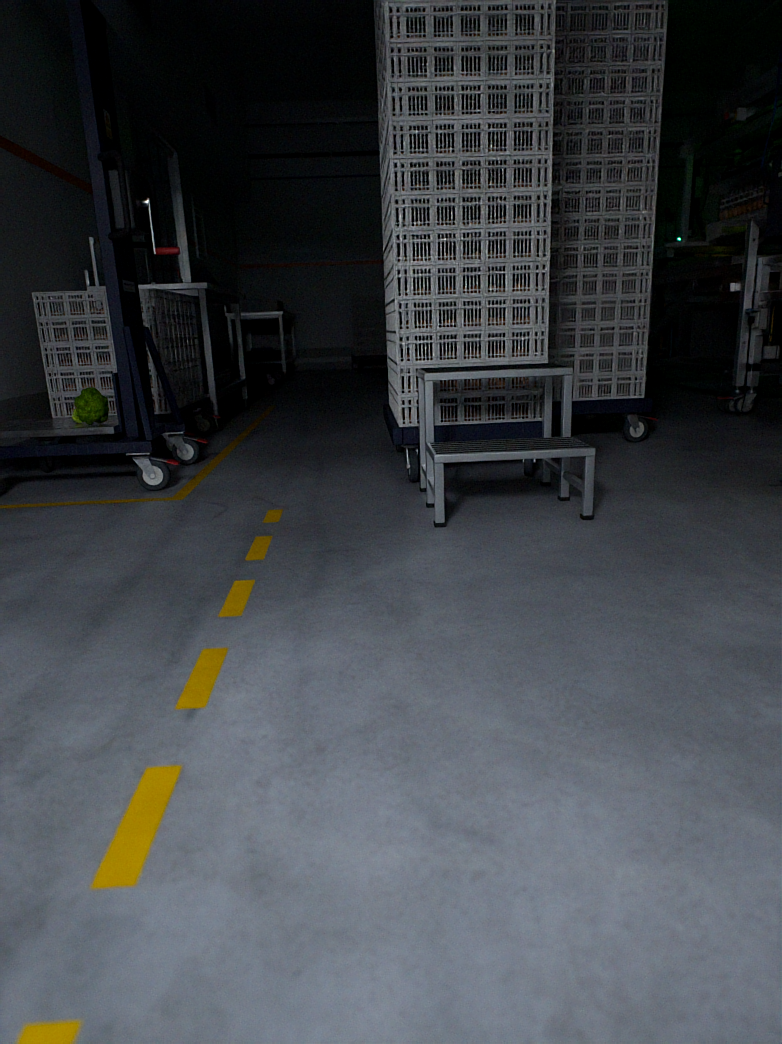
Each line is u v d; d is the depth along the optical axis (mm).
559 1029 593
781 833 806
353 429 4167
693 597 1491
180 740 1037
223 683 1201
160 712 1116
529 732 1023
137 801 904
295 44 7576
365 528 2098
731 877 746
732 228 4272
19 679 1243
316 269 9963
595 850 791
